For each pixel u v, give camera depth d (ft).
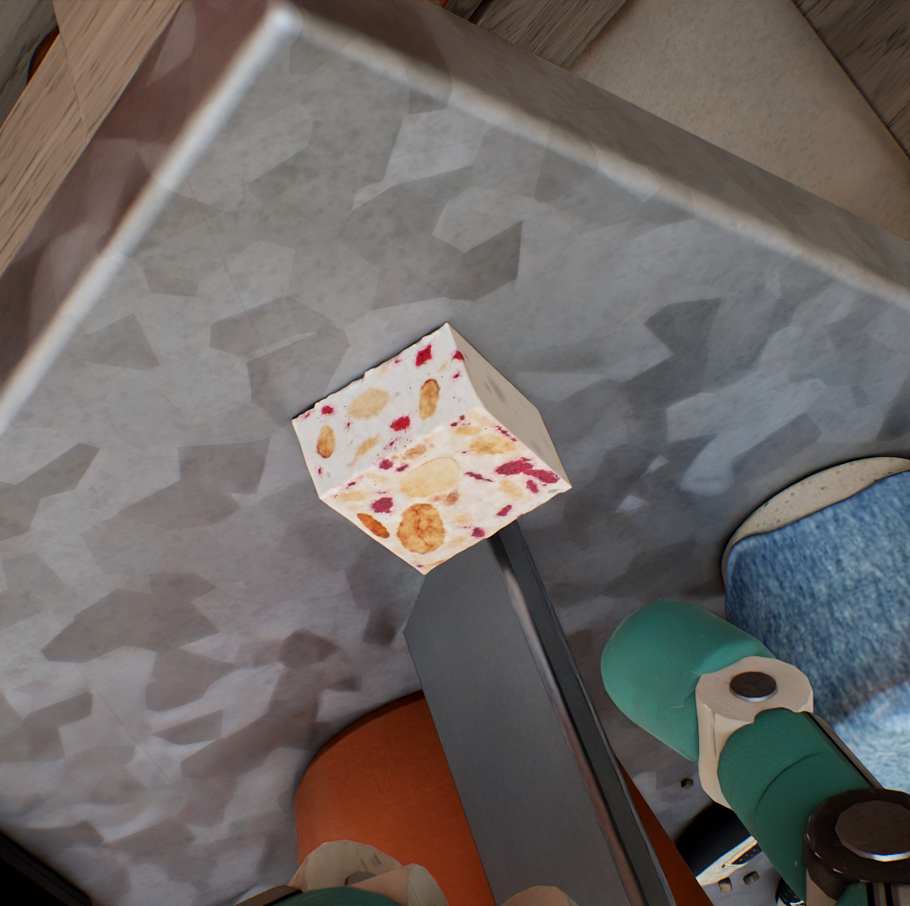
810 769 0.650
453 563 1.135
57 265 0.888
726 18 3.389
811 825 0.618
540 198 0.908
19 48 3.145
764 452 1.200
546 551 1.217
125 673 1.172
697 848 1.744
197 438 0.984
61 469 0.968
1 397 0.913
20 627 1.085
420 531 1.014
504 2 3.421
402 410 0.953
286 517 1.078
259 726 1.297
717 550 1.298
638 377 1.075
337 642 1.229
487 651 1.087
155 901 1.503
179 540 1.062
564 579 1.259
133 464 0.985
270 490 1.049
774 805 0.650
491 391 0.971
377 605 1.204
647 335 1.041
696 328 1.051
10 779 1.242
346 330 0.947
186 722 1.255
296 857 1.522
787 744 0.667
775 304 1.057
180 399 0.950
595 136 0.907
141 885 1.466
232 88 0.784
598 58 3.686
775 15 3.281
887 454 1.258
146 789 1.323
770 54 3.269
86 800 1.306
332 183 0.850
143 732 1.247
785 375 1.127
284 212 0.856
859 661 1.126
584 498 1.174
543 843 1.021
